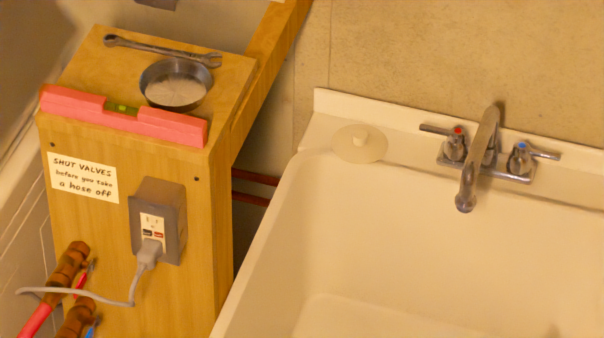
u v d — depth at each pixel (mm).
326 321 2613
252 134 2639
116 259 2187
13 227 2322
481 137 2255
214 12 2477
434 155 2454
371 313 2626
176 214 2005
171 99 2043
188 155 1987
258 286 2321
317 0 2390
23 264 2395
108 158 2046
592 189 2402
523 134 2418
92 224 2151
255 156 2673
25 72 418
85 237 2176
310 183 2484
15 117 411
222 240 2148
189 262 2140
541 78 2355
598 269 2422
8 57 414
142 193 2020
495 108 2324
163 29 2538
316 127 2499
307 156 2450
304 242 2552
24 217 2355
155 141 1996
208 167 1996
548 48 2312
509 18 2297
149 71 2062
